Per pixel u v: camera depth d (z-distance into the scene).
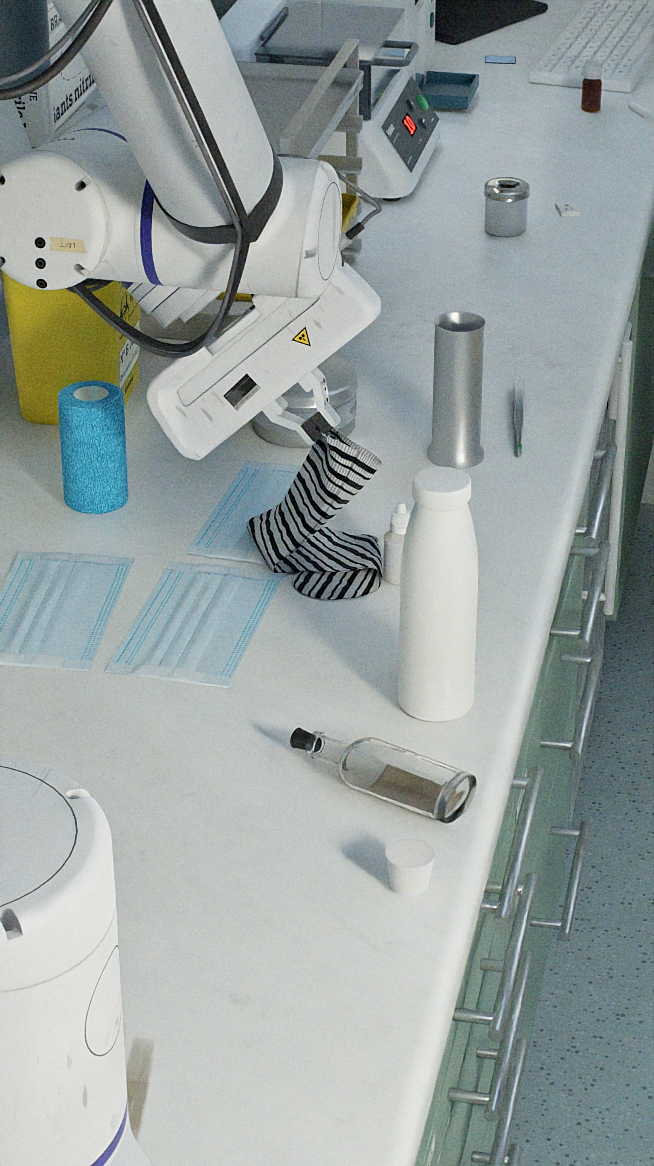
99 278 1.716
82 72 2.217
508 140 2.819
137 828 1.597
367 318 1.809
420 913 1.516
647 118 2.892
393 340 2.304
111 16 1.332
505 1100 1.907
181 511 1.995
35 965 1.066
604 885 2.985
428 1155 1.696
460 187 2.678
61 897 1.069
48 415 2.129
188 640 1.807
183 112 1.406
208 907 1.521
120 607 1.855
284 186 1.638
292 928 1.503
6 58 1.628
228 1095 1.367
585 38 3.114
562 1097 2.643
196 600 1.859
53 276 1.675
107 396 1.959
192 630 1.819
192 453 1.869
